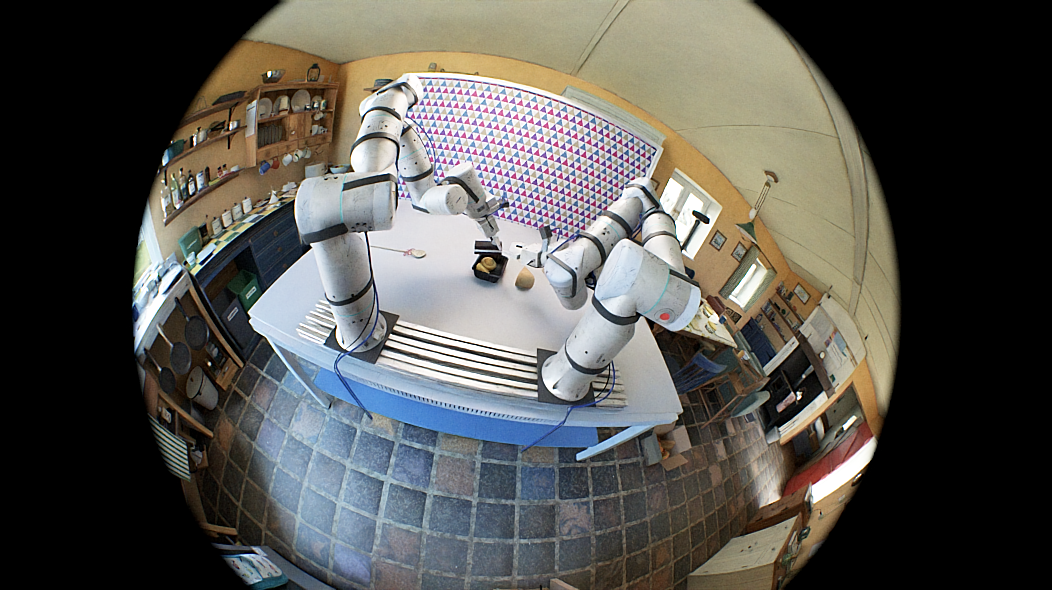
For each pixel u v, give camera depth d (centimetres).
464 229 125.3
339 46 51.7
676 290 33.5
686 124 117.0
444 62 115.2
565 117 102.4
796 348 176.4
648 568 60.9
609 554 74.5
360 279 39.8
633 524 92.0
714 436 159.6
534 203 143.3
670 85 78.1
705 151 140.2
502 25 66.9
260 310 44.3
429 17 51.5
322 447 81.2
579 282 58.3
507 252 82.7
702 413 182.4
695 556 58.2
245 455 41.2
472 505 91.7
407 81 32.0
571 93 110.6
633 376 77.0
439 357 56.9
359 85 113.6
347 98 120.5
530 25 64.1
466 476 104.0
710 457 138.5
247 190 71.2
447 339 62.8
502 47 98.0
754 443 154.6
